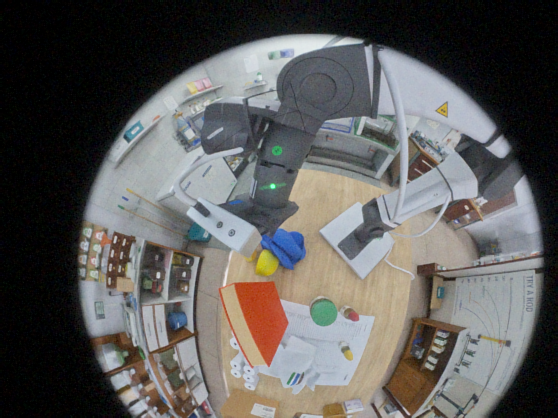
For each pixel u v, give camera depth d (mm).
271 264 286
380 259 349
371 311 341
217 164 799
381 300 347
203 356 980
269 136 63
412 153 735
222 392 877
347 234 355
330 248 364
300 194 388
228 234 75
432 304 966
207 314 1092
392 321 338
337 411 229
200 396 559
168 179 434
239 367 245
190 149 488
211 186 893
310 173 407
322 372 306
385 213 186
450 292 851
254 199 117
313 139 77
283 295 340
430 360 616
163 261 650
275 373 282
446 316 815
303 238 343
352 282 352
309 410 268
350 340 326
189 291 1014
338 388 294
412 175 1022
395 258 369
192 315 982
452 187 60
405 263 368
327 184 400
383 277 357
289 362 272
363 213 245
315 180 401
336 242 350
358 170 1394
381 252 352
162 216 621
